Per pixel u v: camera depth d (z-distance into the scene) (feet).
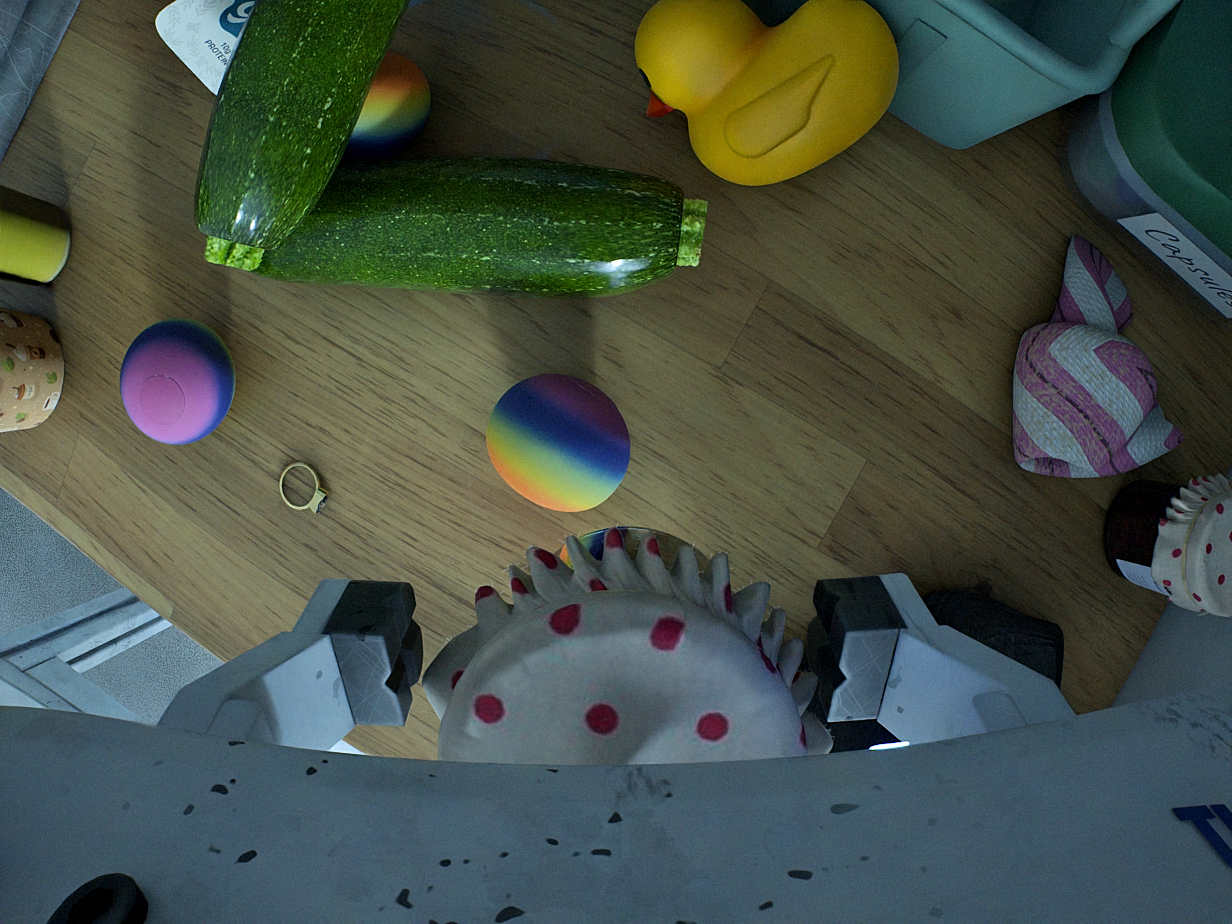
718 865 0.177
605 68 0.909
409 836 0.182
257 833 0.175
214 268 0.912
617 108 0.914
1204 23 0.622
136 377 0.768
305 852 0.171
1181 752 0.194
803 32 0.681
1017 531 0.973
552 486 0.789
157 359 0.771
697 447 0.951
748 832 0.188
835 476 0.959
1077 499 0.973
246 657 0.291
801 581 0.968
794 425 0.952
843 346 0.946
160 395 0.776
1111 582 0.986
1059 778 0.193
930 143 0.928
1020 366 0.892
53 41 0.866
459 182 0.760
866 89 0.689
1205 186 0.636
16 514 3.819
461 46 0.900
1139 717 0.214
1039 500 0.971
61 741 0.194
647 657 0.302
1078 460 0.834
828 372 0.948
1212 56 0.625
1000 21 0.590
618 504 0.953
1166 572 0.793
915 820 0.186
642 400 0.944
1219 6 0.621
